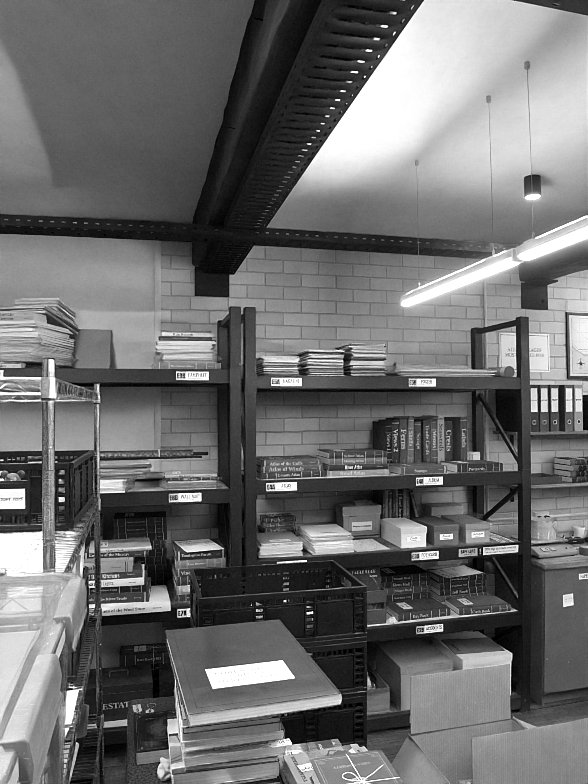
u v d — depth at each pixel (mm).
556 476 4274
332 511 4099
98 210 3659
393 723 3501
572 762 1797
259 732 1503
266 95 1768
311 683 1440
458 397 4332
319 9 1345
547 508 4477
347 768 1235
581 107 2380
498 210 3695
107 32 1889
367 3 1273
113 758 3227
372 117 2494
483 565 4252
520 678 3713
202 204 3322
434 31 1898
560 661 3783
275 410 4028
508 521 4400
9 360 3152
